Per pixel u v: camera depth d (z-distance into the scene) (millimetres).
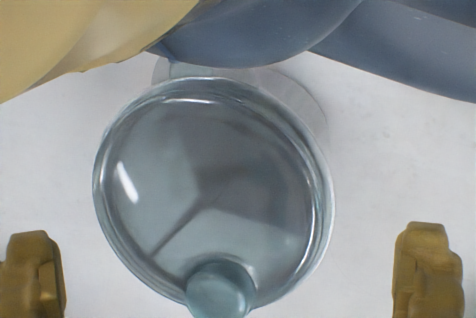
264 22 143
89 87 408
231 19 141
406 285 239
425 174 369
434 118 356
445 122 355
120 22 76
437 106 353
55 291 240
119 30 79
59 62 71
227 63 156
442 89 203
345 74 361
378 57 199
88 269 461
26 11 67
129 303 462
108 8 69
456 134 356
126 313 466
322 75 364
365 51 198
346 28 192
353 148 375
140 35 95
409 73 201
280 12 141
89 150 425
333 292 413
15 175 449
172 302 451
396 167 372
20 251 255
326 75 364
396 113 361
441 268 251
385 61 199
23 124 432
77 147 426
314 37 149
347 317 417
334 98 367
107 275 458
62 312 244
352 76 360
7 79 71
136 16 79
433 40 193
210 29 144
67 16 66
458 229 375
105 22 71
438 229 256
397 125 363
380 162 373
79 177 434
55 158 434
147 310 459
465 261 381
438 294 236
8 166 447
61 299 257
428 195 373
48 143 432
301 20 144
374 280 402
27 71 70
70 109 417
